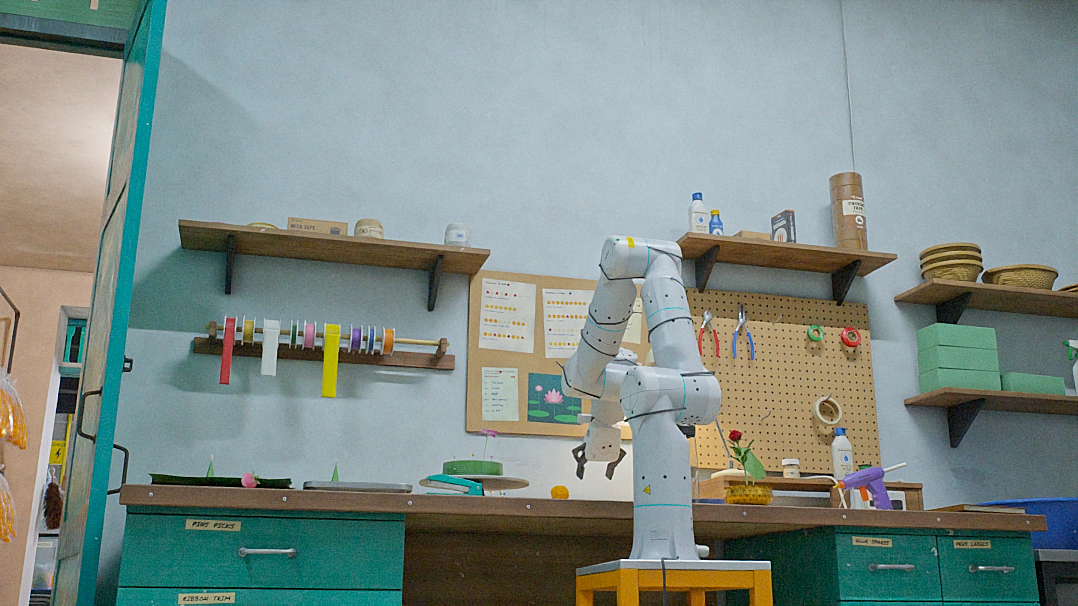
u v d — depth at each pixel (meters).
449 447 3.002
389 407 2.987
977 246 3.459
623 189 3.392
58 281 7.746
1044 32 4.101
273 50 3.194
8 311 7.594
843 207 3.419
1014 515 2.636
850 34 3.830
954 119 3.853
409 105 3.267
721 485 2.991
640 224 3.373
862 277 3.550
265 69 3.170
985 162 3.837
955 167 3.792
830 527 2.561
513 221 3.254
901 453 3.401
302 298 3.006
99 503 2.282
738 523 2.552
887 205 3.662
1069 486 3.544
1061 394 3.442
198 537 2.148
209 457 2.817
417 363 3.031
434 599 2.853
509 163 3.306
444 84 3.321
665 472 2.168
